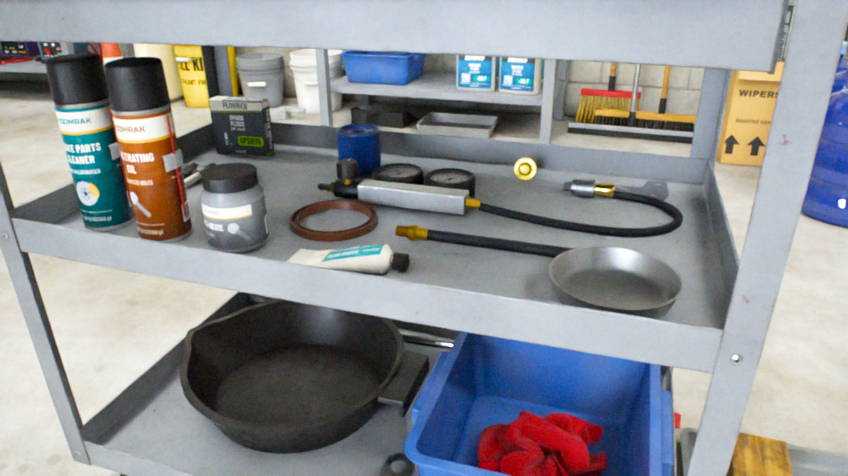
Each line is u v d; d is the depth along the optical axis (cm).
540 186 91.7
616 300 60.7
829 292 157.1
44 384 126.5
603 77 305.1
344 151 94.6
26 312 78.9
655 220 80.3
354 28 49.4
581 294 61.8
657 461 72.1
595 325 53.8
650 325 52.1
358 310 61.4
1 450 109.3
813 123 41.6
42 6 58.2
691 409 118.4
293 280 62.5
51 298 158.1
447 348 115.1
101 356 135.4
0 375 129.1
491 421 96.7
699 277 66.5
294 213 80.7
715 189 80.2
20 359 134.3
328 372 108.3
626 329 53.0
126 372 130.3
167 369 108.1
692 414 117.1
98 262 70.8
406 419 98.0
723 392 52.2
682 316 59.6
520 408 99.3
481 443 87.7
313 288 62.1
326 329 115.5
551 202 86.1
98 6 56.2
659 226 75.9
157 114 69.2
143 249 67.5
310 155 106.1
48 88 403.6
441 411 84.5
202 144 109.6
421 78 309.7
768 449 95.9
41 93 389.7
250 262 63.3
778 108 42.0
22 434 113.1
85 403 121.2
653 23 42.4
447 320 58.5
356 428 94.3
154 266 68.0
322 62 286.9
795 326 143.3
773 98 235.0
